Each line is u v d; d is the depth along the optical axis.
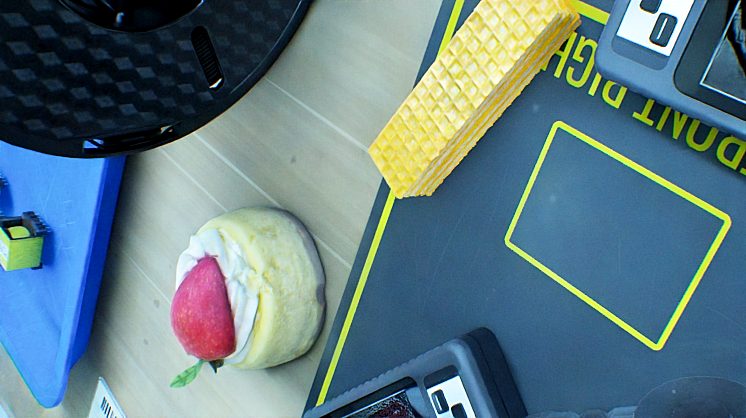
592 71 0.245
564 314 0.261
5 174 0.586
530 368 0.273
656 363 0.240
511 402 0.270
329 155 0.337
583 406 0.259
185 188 0.419
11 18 0.233
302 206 0.353
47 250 0.547
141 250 0.458
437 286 0.299
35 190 0.551
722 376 0.226
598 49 0.214
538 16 0.231
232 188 0.389
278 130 0.359
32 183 0.553
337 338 0.342
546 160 0.260
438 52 0.287
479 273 0.284
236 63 0.317
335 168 0.335
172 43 0.286
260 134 0.369
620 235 0.244
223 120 0.388
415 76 0.298
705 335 0.228
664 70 0.202
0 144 0.587
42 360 0.530
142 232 0.455
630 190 0.240
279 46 0.330
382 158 0.282
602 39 0.213
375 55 0.312
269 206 0.369
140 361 0.473
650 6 0.202
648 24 0.204
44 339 0.543
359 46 0.317
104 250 0.483
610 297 0.249
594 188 0.248
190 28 0.288
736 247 0.220
